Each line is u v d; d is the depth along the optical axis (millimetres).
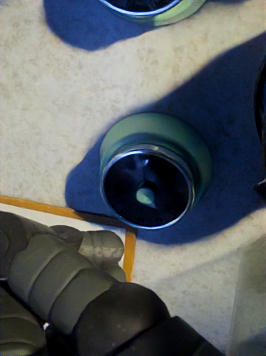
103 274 89
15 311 97
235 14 184
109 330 76
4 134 260
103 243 142
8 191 285
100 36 210
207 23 191
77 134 247
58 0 203
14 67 232
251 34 188
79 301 82
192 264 279
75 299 83
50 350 139
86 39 212
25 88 238
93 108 234
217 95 211
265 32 185
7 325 92
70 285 84
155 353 71
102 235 144
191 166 217
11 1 209
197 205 252
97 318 78
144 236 276
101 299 81
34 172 270
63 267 87
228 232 257
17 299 102
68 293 84
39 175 271
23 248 91
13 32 219
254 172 230
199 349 73
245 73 200
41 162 264
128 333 75
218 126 221
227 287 283
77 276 85
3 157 270
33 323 96
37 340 91
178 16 183
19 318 95
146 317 78
